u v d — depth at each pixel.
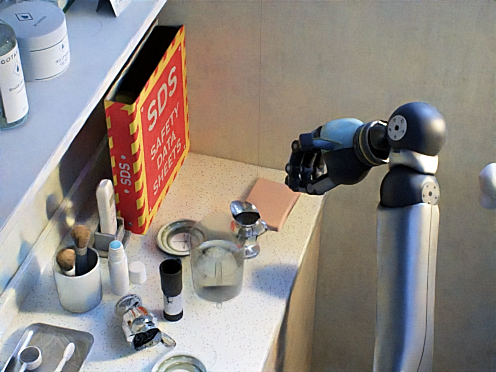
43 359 1.727
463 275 2.140
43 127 1.330
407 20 1.782
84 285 1.756
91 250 1.790
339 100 1.936
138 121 1.777
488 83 1.819
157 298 1.831
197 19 1.908
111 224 1.869
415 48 1.814
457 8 1.740
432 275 1.296
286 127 2.016
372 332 2.337
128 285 1.833
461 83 1.835
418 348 1.275
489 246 2.067
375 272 2.208
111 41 1.474
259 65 1.936
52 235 1.881
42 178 1.272
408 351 1.270
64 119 1.343
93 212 1.991
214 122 2.061
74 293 1.764
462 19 1.751
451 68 1.820
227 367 1.721
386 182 1.313
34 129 1.327
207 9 1.887
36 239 1.856
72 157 1.939
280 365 1.997
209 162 2.103
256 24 1.877
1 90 1.279
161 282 1.735
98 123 2.033
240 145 2.081
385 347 1.279
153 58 1.852
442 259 2.127
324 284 2.279
